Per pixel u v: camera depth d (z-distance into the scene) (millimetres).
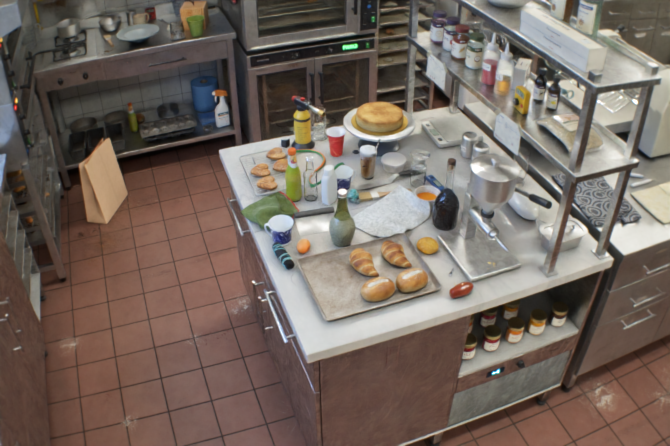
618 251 2156
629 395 2693
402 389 2128
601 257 2115
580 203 2339
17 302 2447
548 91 2092
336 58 3957
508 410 2670
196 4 3825
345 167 2443
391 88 4382
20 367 2229
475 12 2096
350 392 2028
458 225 2271
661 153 2630
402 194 2405
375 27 3901
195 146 4441
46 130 3952
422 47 2546
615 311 2408
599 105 2751
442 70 2429
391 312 1935
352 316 1924
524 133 2001
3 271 2331
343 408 2071
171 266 3441
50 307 3175
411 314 1927
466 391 2312
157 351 2956
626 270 2253
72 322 3094
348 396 2038
